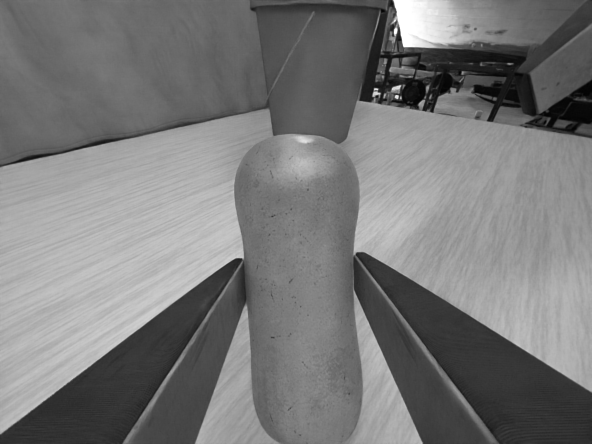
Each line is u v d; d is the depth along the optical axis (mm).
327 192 92
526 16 3657
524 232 322
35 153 510
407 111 870
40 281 247
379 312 79
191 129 663
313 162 91
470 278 258
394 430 156
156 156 510
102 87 535
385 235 313
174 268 263
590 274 265
